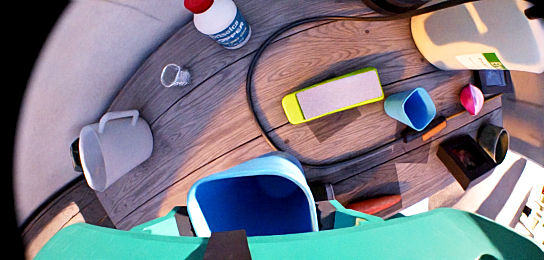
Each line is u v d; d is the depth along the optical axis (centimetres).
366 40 28.2
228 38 22.4
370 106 33.7
